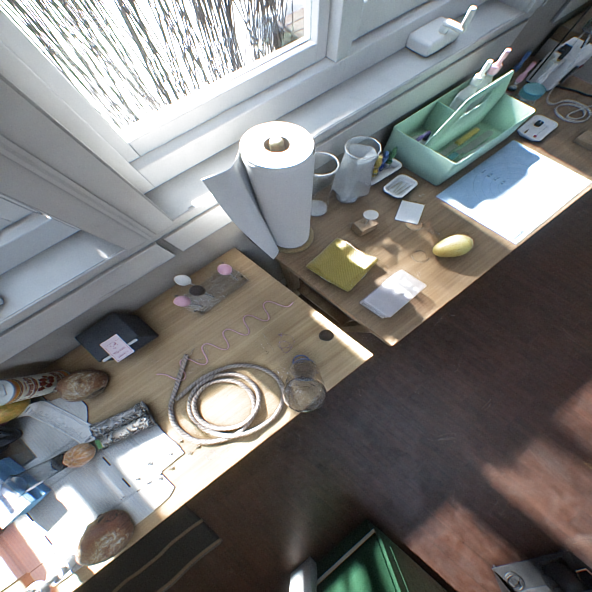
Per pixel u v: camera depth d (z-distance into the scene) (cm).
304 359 50.3
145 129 35.5
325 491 112.8
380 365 126.7
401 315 53.1
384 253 56.8
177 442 50.6
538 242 143.9
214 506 111.4
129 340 48.5
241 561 106.3
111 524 44.0
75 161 23.9
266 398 52.7
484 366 126.4
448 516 110.2
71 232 39.1
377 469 114.9
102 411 52.1
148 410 51.3
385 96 46.8
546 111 67.2
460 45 49.8
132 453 49.9
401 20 45.5
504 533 108.5
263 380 53.6
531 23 58.7
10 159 20.7
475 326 131.6
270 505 111.5
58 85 26.1
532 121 65.8
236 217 38.2
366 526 106.2
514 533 108.5
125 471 49.1
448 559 106.3
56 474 49.0
